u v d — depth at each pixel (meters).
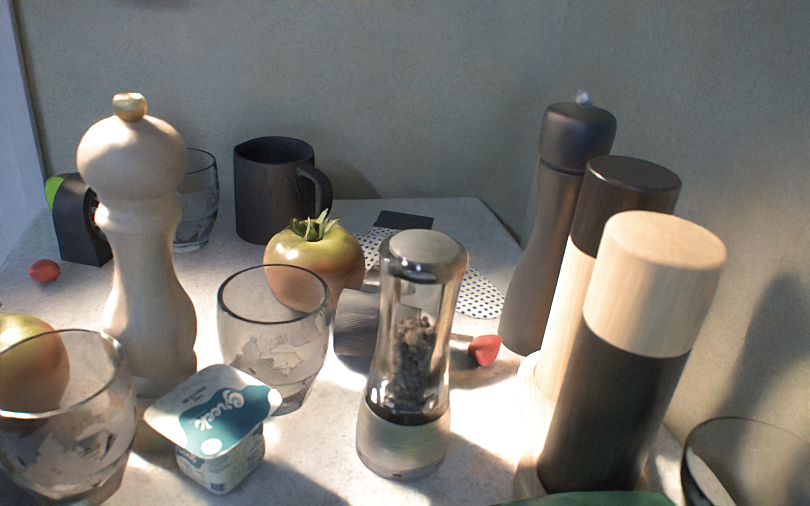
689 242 0.284
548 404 0.426
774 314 0.466
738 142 0.493
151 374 0.359
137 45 0.655
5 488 0.349
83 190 0.548
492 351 0.475
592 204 0.364
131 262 0.331
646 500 0.309
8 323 0.372
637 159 0.386
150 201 0.314
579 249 0.380
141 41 0.654
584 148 0.412
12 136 0.654
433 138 0.795
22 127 0.652
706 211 0.533
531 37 0.757
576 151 0.414
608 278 0.289
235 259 0.601
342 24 0.696
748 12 0.474
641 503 0.311
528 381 0.446
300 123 0.743
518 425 0.434
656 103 0.592
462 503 0.371
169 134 0.312
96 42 0.643
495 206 0.871
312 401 0.437
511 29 0.746
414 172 0.814
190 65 0.679
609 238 0.287
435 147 0.802
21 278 0.539
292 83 0.716
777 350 0.464
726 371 0.518
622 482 0.334
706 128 0.528
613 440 0.317
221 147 0.735
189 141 0.722
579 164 0.420
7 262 0.562
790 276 0.450
